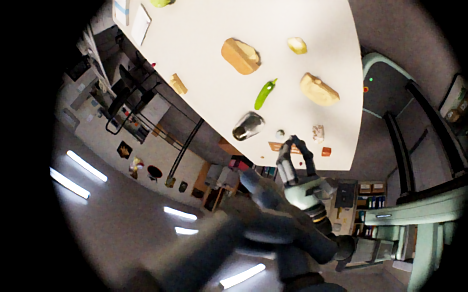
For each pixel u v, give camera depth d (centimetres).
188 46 26.8
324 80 28.0
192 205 479.6
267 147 73.9
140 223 110.4
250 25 19.8
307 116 42.6
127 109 125.6
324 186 16.4
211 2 13.5
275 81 32.9
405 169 35.4
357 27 36.9
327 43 18.7
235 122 61.1
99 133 139.3
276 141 64.8
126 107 117.5
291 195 20.0
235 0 13.4
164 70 37.7
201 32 22.2
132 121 158.2
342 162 60.9
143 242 75.4
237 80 37.7
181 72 38.2
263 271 151.3
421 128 57.3
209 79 39.8
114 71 71.4
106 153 166.3
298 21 16.3
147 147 326.8
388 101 52.3
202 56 30.6
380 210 31.1
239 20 18.7
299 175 321.5
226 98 47.3
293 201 19.8
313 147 58.3
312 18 14.5
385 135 102.1
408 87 32.4
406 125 71.7
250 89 40.0
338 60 21.2
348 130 39.9
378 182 204.3
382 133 102.8
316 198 19.2
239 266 151.8
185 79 41.8
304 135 52.7
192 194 483.8
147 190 291.5
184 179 466.0
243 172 10.7
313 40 19.5
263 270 155.6
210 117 64.1
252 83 37.4
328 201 237.0
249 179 10.1
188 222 276.8
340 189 248.1
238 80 37.6
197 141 352.2
